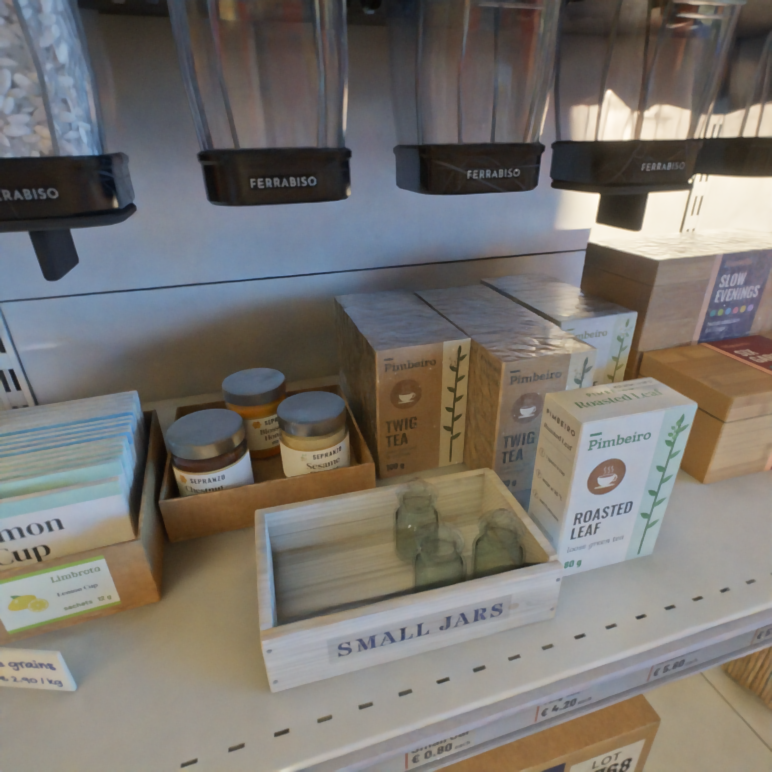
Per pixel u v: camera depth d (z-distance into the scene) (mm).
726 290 540
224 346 662
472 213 684
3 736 290
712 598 366
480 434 471
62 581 337
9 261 550
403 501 413
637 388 362
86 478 378
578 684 313
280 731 290
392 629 311
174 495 457
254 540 427
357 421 563
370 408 488
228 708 301
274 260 633
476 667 322
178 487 440
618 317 511
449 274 713
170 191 566
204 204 582
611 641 337
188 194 573
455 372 469
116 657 332
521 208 703
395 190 640
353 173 616
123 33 495
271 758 277
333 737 286
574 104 661
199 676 320
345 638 303
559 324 497
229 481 430
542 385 429
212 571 397
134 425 447
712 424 464
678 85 692
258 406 504
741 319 567
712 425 464
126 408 458
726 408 447
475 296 579
